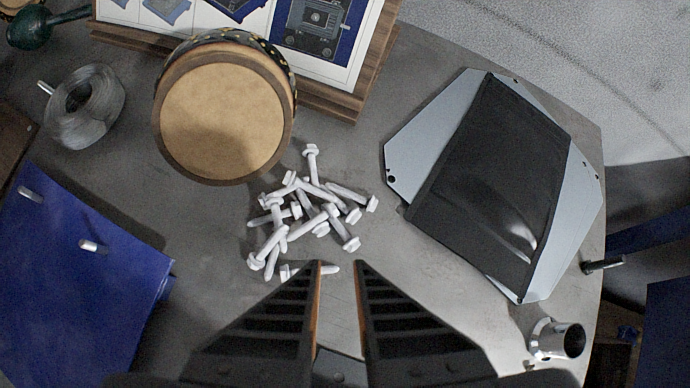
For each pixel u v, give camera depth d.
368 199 0.284
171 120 0.184
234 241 0.264
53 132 0.235
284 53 0.293
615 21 0.249
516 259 0.289
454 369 0.077
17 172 0.240
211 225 0.266
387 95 0.345
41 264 0.195
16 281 0.181
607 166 0.465
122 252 0.218
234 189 0.281
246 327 0.105
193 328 0.231
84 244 0.183
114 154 0.272
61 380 0.163
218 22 0.284
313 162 0.289
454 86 0.360
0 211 0.198
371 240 0.283
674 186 0.400
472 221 0.296
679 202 0.422
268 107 0.204
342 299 0.261
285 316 0.107
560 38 0.315
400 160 0.310
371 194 0.299
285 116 0.212
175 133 0.190
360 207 0.293
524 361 0.259
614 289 0.962
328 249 0.275
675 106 0.282
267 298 0.119
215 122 0.197
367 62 0.281
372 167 0.309
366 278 0.141
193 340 0.227
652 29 0.224
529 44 0.347
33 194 0.201
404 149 0.315
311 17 0.265
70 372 0.169
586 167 0.355
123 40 0.313
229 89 0.187
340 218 0.286
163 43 0.297
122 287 0.208
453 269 0.284
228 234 0.265
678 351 0.291
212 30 0.199
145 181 0.269
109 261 0.213
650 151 0.377
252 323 0.105
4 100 0.266
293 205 0.267
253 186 0.285
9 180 0.232
